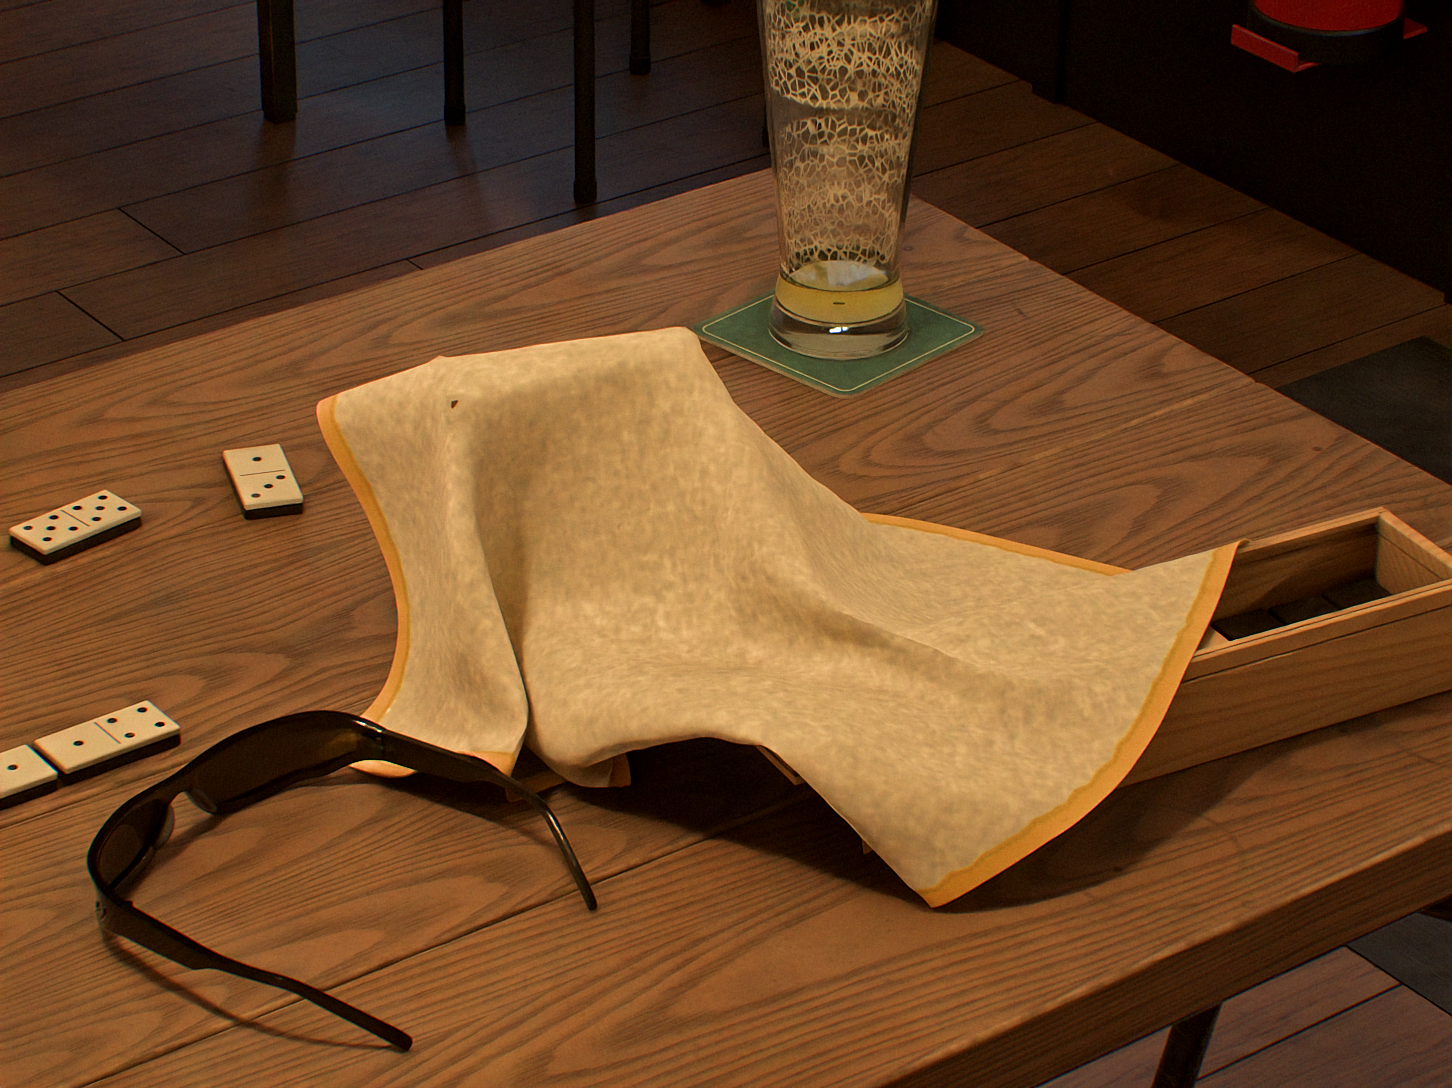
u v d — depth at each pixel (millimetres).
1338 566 1592
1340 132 4255
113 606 1608
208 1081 1342
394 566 1552
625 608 1524
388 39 4747
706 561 1519
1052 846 1470
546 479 1516
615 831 1474
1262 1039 3080
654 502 1524
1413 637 1544
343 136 4505
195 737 1525
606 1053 1359
